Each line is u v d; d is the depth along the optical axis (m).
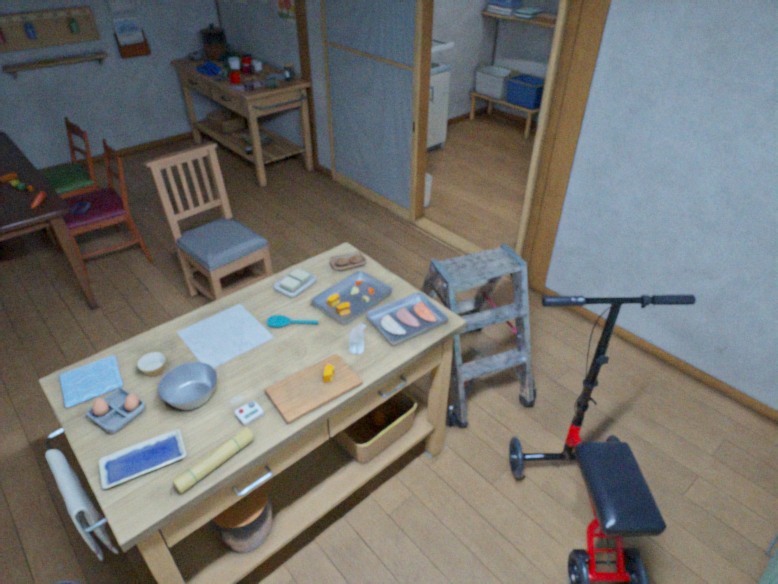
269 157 4.895
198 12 5.323
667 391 2.955
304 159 5.325
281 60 4.928
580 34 2.727
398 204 4.417
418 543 2.274
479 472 2.546
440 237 4.230
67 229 3.163
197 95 5.687
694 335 2.937
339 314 2.139
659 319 3.057
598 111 2.830
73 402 1.772
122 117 5.300
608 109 2.785
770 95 2.249
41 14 4.516
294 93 4.702
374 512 2.384
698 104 2.462
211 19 5.433
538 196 3.330
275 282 2.318
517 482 2.505
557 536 2.301
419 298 2.217
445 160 5.398
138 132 5.464
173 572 1.659
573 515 2.380
